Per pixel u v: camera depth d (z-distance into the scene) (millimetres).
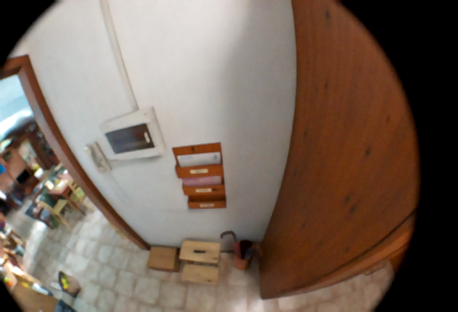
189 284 1388
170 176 888
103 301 1229
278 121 586
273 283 811
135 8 318
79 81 522
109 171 892
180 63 480
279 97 515
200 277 1257
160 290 1361
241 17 332
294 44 357
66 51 403
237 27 362
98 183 1041
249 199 946
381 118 130
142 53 454
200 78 515
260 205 977
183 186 879
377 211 153
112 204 1218
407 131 79
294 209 612
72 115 655
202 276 1262
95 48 420
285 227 722
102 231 2140
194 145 719
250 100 548
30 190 4045
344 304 698
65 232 2192
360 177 210
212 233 1317
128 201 1137
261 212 1031
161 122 663
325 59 238
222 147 717
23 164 3925
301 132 497
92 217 2427
